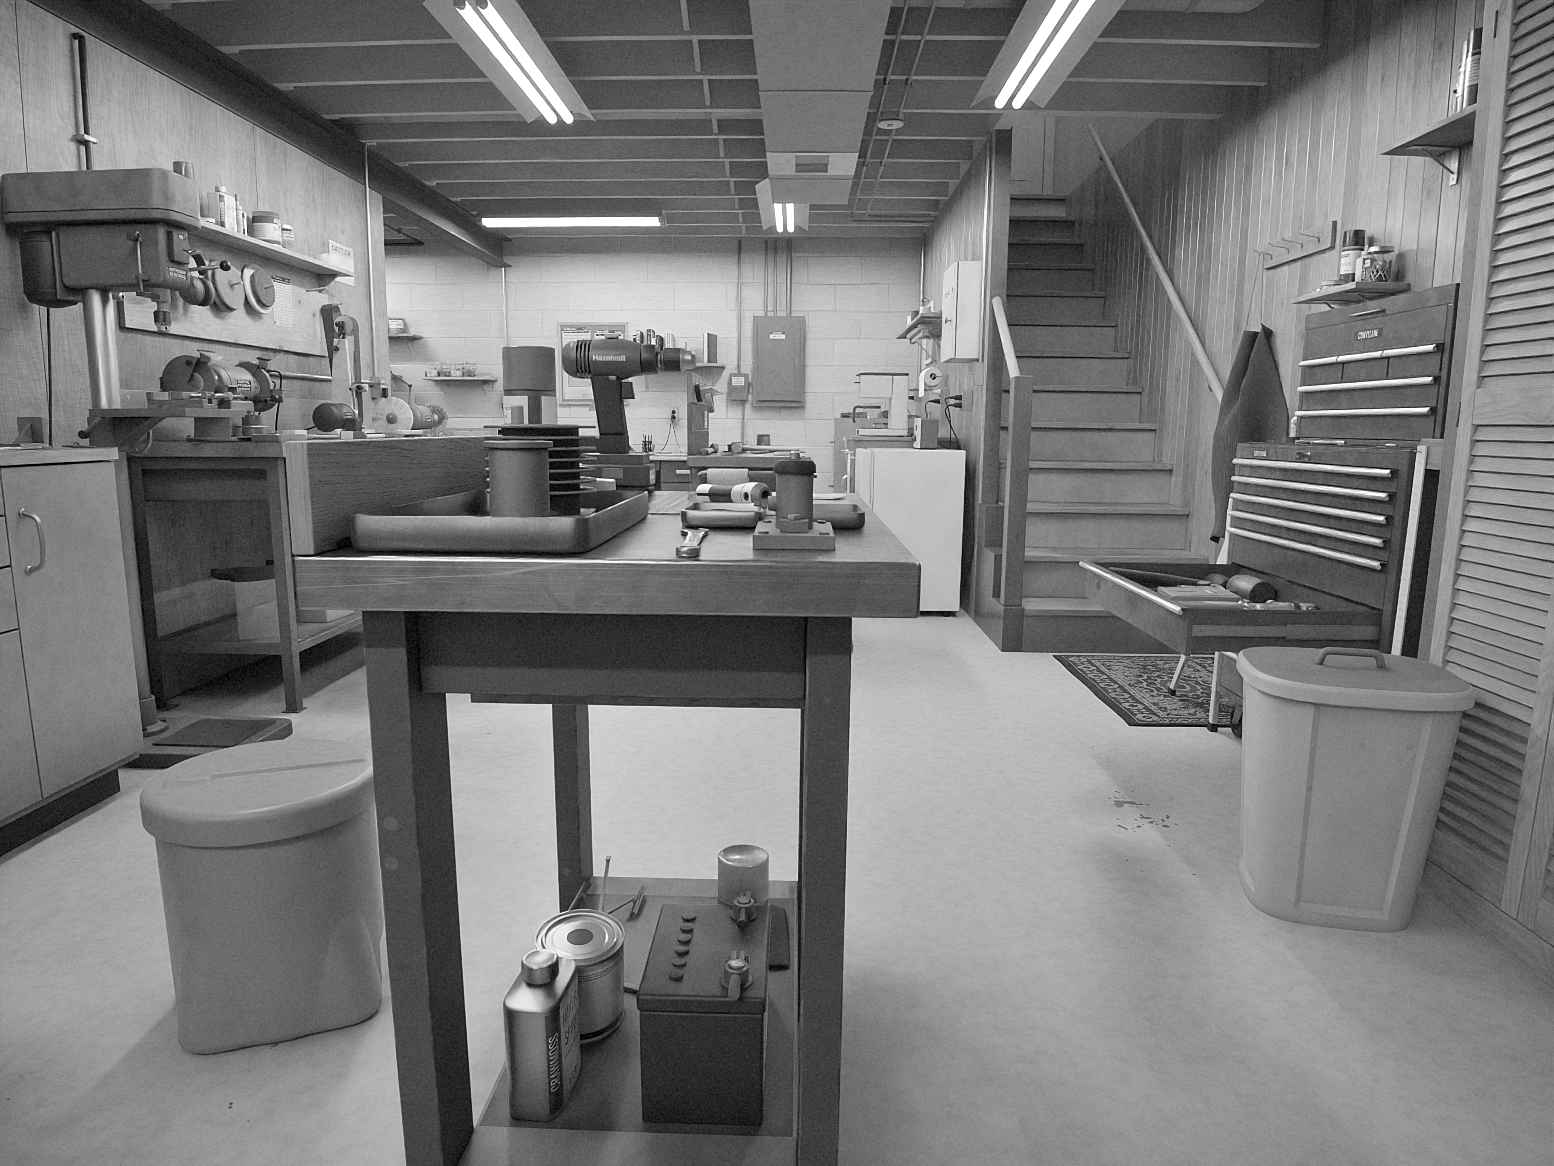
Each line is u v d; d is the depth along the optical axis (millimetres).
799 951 1515
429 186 5517
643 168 5369
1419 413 2177
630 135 4577
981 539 4619
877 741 2942
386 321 5001
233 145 3577
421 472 965
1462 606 1883
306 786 1467
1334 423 2572
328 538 773
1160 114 4135
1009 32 3336
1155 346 4937
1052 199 6623
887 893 1974
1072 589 4333
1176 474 4651
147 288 2565
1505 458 1765
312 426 4222
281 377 3744
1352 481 2266
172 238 2522
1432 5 2695
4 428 2541
